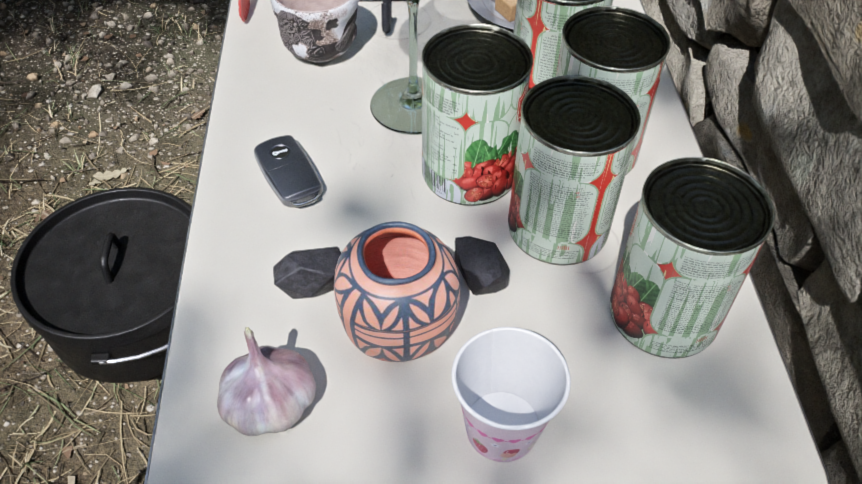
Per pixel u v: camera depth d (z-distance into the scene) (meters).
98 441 1.076
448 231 0.592
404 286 0.469
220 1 1.756
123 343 0.987
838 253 0.621
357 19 0.762
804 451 0.482
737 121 0.827
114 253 1.070
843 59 0.607
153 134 1.470
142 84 1.571
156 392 1.126
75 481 1.042
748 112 0.809
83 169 1.405
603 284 0.562
